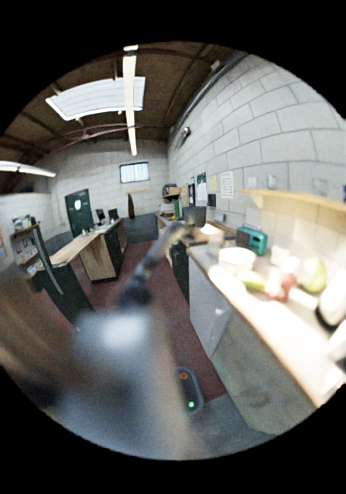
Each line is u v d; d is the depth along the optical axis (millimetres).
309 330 186
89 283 1909
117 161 2670
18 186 1239
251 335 309
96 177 2662
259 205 744
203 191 1594
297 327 224
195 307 944
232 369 407
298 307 293
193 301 973
